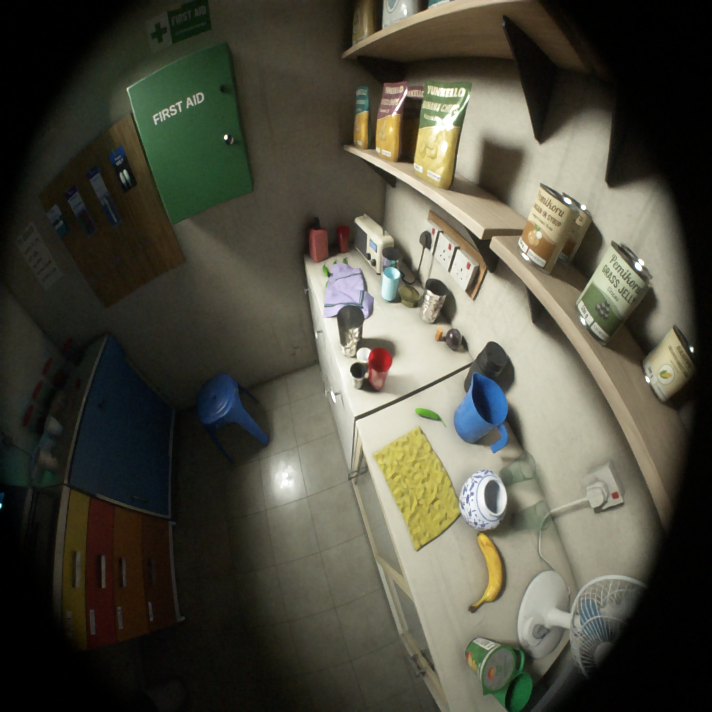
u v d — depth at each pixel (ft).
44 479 1.115
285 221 3.045
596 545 0.714
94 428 1.998
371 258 3.027
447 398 2.017
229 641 2.366
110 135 1.117
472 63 0.969
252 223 2.866
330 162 2.649
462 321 2.316
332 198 3.044
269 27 1.209
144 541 2.379
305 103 1.993
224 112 1.476
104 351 2.506
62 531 0.944
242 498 3.967
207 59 1.036
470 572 1.182
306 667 2.241
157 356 3.607
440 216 2.196
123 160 1.342
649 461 0.237
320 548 3.493
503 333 1.739
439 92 0.978
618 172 0.394
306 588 3.084
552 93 0.558
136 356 3.344
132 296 2.612
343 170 2.786
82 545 1.167
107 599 1.161
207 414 3.433
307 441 4.654
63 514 1.047
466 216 1.060
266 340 4.563
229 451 4.510
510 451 1.657
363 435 1.872
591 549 0.753
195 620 2.465
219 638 2.362
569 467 1.093
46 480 1.121
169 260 2.590
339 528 3.691
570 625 0.466
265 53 1.416
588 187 0.619
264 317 4.138
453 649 0.876
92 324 2.406
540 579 0.944
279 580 3.144
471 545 1.295
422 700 1.719
